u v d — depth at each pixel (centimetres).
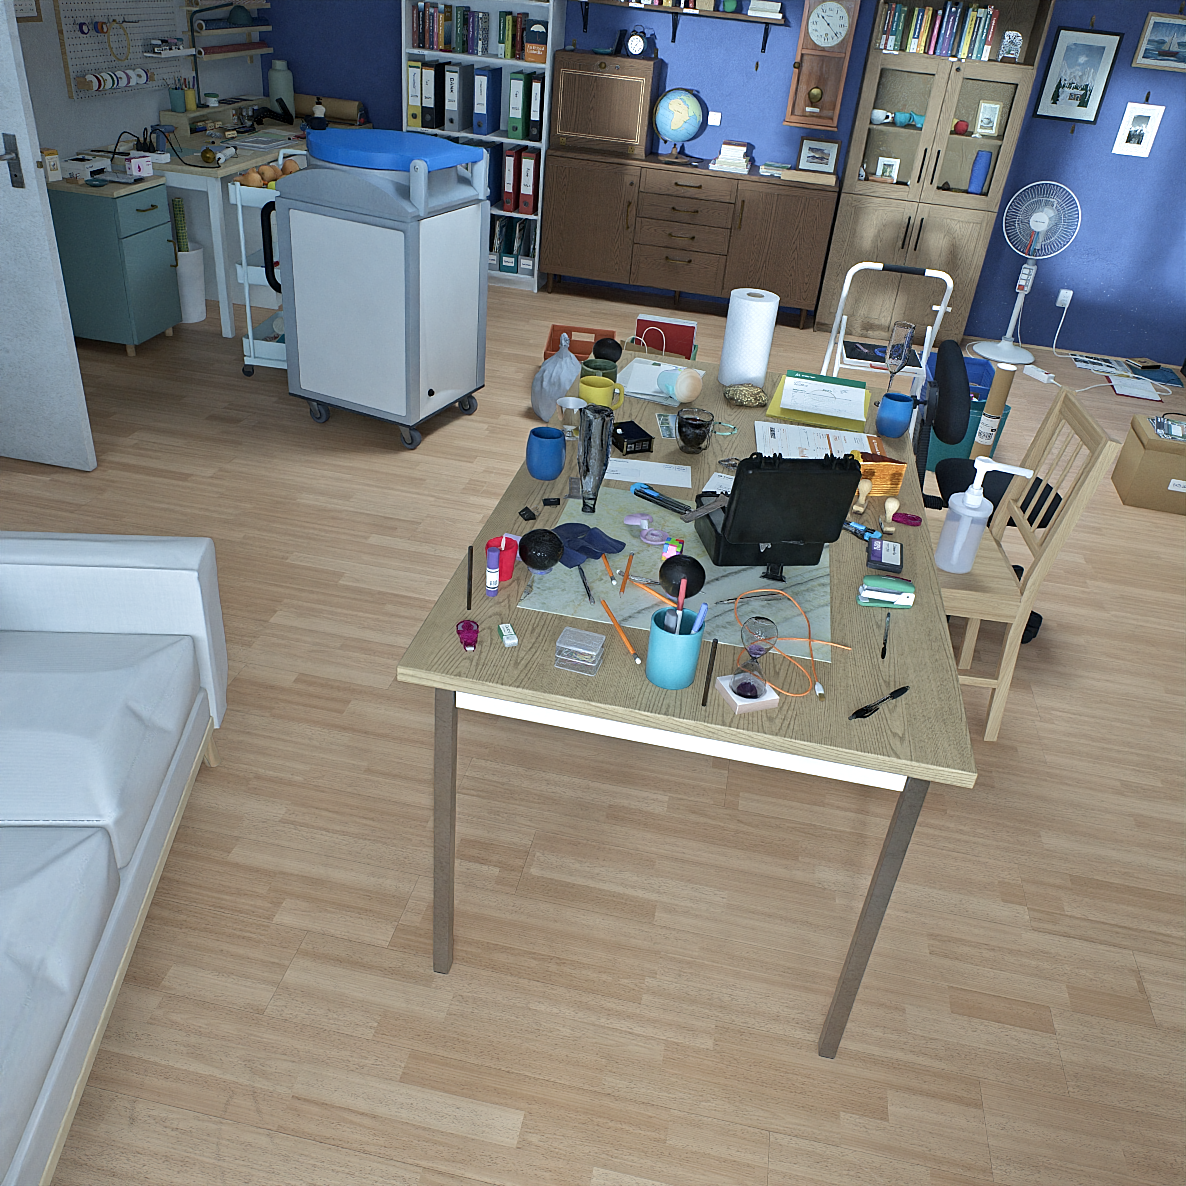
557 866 219.5
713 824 234.6
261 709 254.7
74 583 201.6
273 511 341.6
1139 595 346.4
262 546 321.7
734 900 215.9
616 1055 182.7
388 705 260.5
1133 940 216.3
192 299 488.4
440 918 185.8
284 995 186.9
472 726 256.5
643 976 197.6
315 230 360.3
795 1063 184.5
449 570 319.6
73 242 425.0
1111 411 505.5
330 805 228.8
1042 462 258.1
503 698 151.3
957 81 499.3
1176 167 530.3
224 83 553.6
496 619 164.9
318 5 566.1
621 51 550.3
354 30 569.2
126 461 363.0
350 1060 177.3
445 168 358.8
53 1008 139.6
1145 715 286.9
